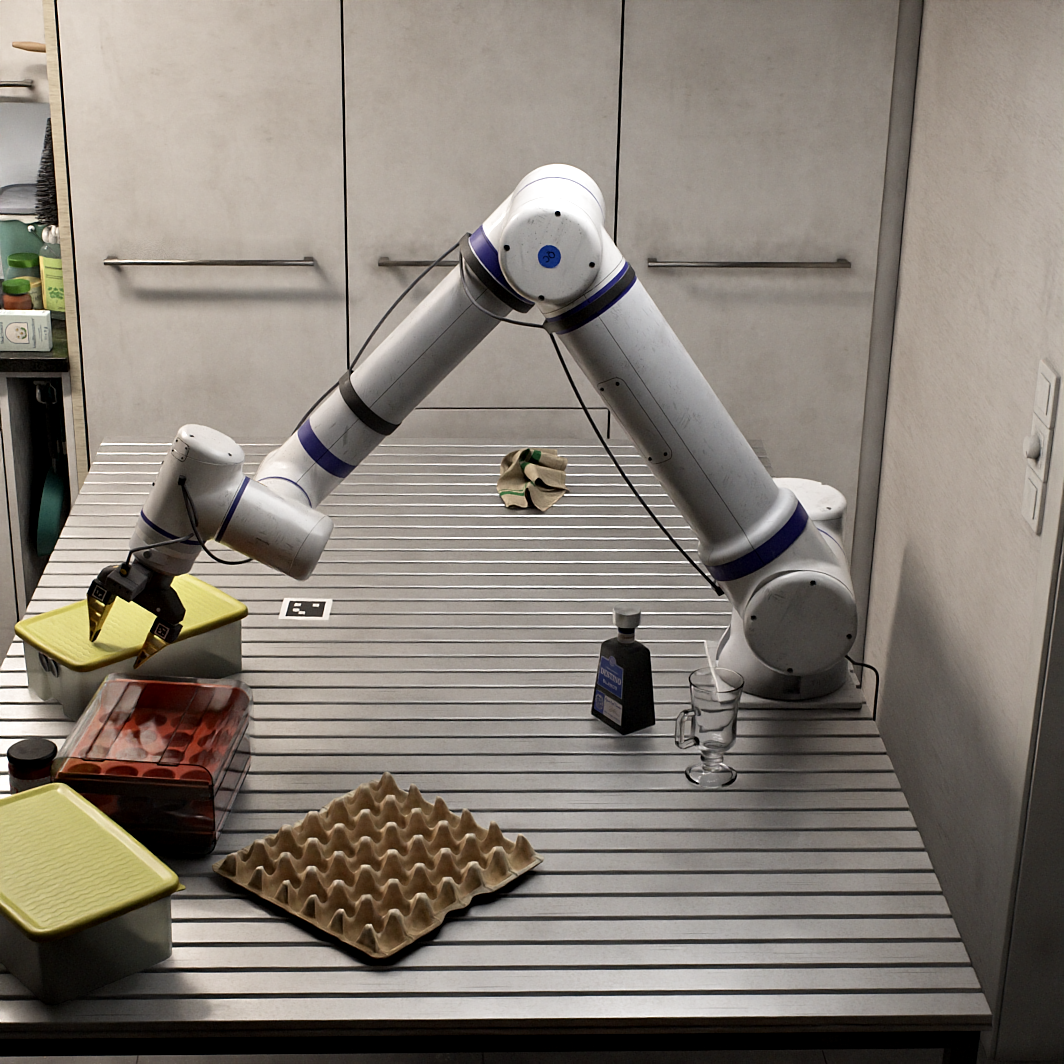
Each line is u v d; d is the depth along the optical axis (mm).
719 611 3310
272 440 3996
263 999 2324
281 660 3115
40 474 4593
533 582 3400
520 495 3745
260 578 3392
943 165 3894
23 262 4387
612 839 2657
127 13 3937
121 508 3660
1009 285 3468
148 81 3990
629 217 4155
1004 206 3495
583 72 4034
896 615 4292
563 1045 2324
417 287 4187
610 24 4000
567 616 3281
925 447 4042
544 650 3165
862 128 4112
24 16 4155
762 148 4116
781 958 2419
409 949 2420
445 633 3214
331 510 3671
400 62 4005
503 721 2949
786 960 2415
